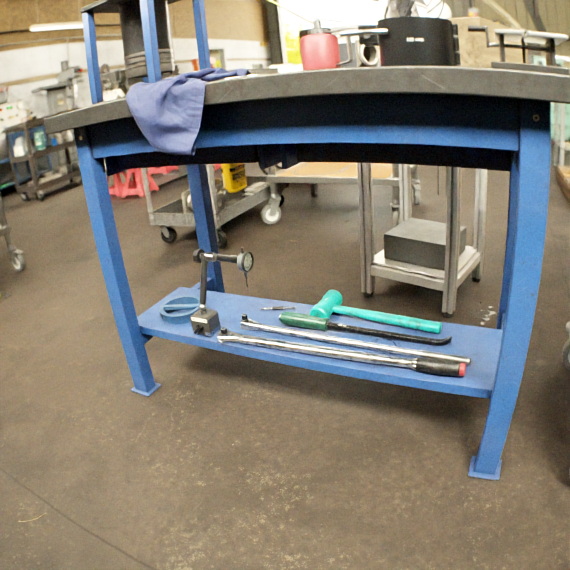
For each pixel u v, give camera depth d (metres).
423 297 1.772
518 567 0.684
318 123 0.792
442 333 1.121
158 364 1.527
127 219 3.356
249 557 0.824
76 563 0.798
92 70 1.084
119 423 1.251
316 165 2.864
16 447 1.150
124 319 1.268
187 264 2.352
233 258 1.288
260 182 3.159
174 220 2.543
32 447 1.153
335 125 0.780
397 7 0.935
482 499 0.871
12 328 1.871
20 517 0.907
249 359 1.509
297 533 0.872
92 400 1.359
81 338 1.736
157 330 1.292
